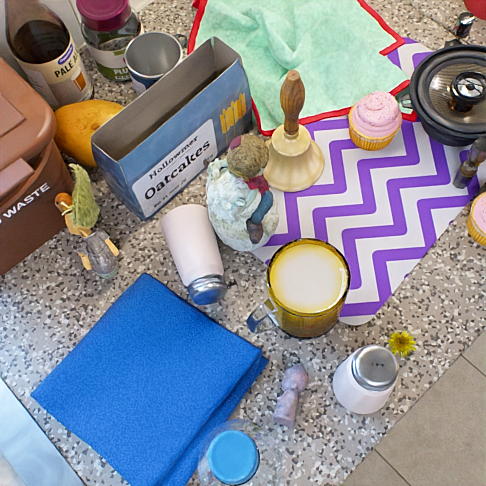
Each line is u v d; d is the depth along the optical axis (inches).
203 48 25.41
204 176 28.02
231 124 27.12
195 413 22.97
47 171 22.95
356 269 25.76
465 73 26.43
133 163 23.42
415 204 26.90
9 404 24.00
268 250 26.28
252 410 23.66
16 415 23.82
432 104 26.34
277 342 24.70
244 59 30.02
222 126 26.56
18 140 20.74
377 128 26.63
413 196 27.07
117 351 24.04
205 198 27.55
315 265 22.23
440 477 55.18
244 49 30.77
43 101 21.41
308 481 22.57
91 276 26.21
